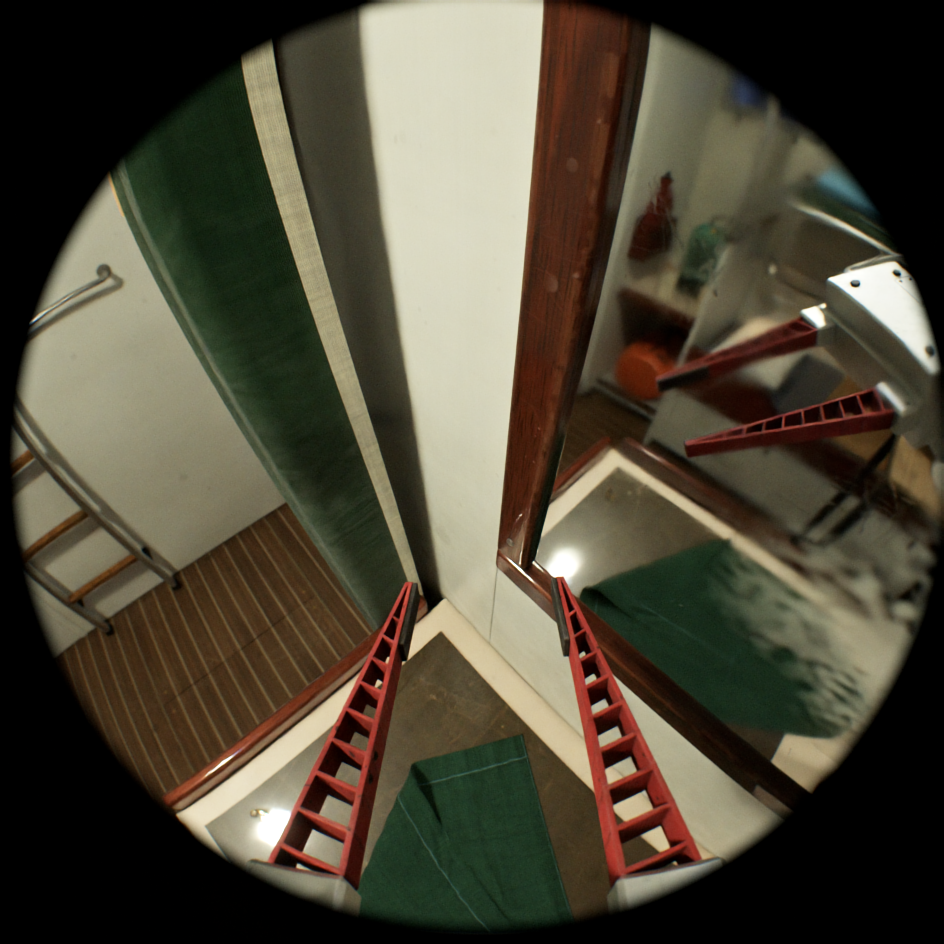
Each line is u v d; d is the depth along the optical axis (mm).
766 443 127
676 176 105
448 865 394
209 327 206
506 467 242
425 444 360
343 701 514
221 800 424
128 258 897
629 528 202
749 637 176
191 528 1488
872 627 125
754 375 119
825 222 84
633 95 99
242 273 200
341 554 403
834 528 122
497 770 463
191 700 1236
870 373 94
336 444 312
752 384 121
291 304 227
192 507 1444
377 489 377
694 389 137
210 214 174
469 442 297
